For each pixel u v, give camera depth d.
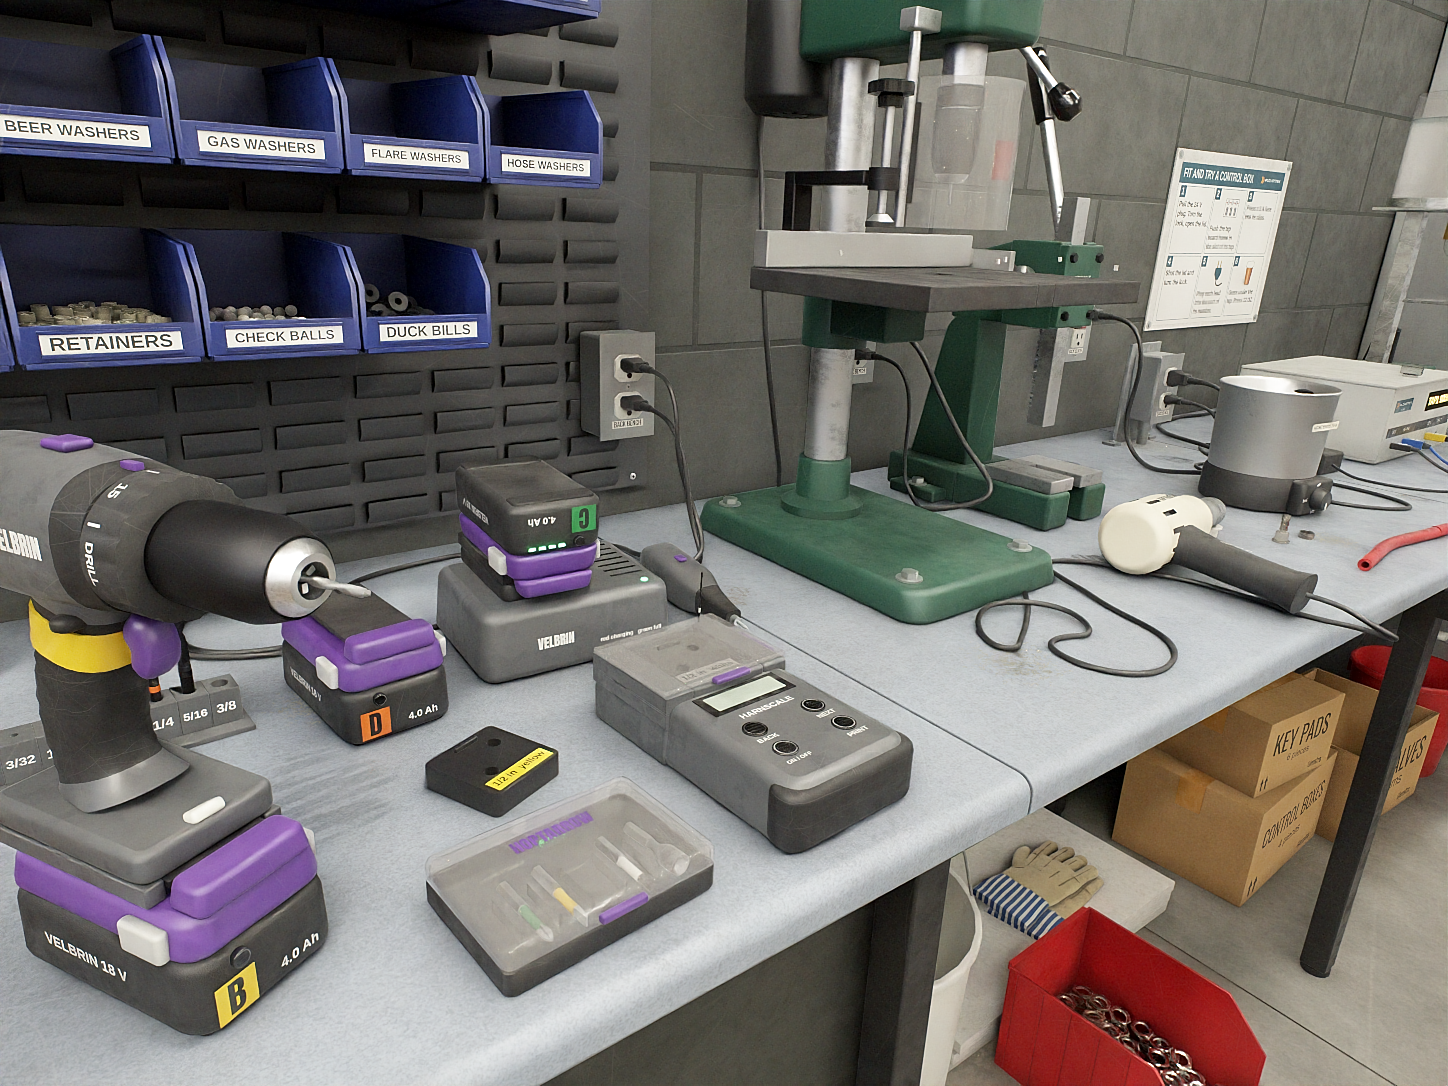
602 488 1.123
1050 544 1.114
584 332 1.029
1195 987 1.359
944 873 0.743
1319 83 1.879
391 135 0.861
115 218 0.767
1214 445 1.314
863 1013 0.805
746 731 0.594
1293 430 1.233
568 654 0.758
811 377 1.051
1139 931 1.683
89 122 0.587
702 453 1.214
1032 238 1.488
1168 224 1.696
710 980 0.491
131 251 0.769
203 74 0.764
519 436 1.038
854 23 0.884
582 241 1.007
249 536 0.347
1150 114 1.579
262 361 0.862
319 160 0.667
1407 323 2.279
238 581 0.343
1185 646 0.856
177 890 0.404
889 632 0.859
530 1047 0.429
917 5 0.826
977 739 0.688
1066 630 0.879
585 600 0.756
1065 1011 1.289
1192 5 1.561
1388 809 2.066
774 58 0.978
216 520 0.355
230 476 0.885
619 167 1.018
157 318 0.703
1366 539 1.179
